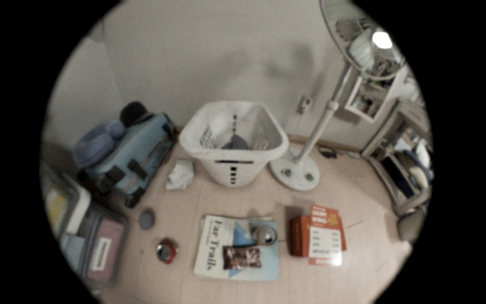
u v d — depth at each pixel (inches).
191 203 15.34
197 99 21.64
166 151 19.83
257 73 17.04
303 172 18.84
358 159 26.33
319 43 9.94
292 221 13.15
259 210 15.24
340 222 10.21
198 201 15.70
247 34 11.38
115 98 16.41
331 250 7.77
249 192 17.39
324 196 16.79
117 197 13.50
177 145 25.23
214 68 16.55
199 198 16.07
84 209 3.93
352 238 10.16
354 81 10.73
